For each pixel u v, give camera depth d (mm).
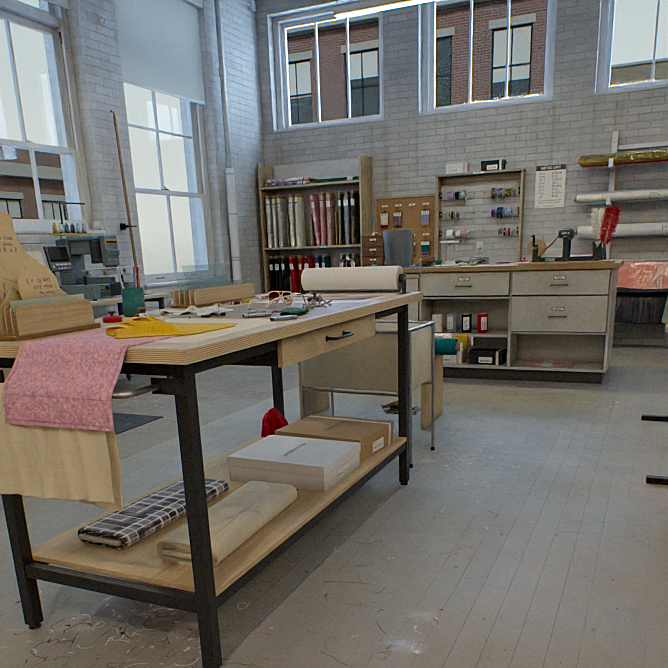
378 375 3461
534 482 3271
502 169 7228
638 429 4096
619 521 2786
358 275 3045
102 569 1995
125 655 1987
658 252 6969
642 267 6731
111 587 1949
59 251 5222
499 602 2198
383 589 2310
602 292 5156
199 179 7578
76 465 1684
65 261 5254
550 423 4306
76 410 1616
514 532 2720
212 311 2323
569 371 5473
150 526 2197
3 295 1908
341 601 2243
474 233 7651
